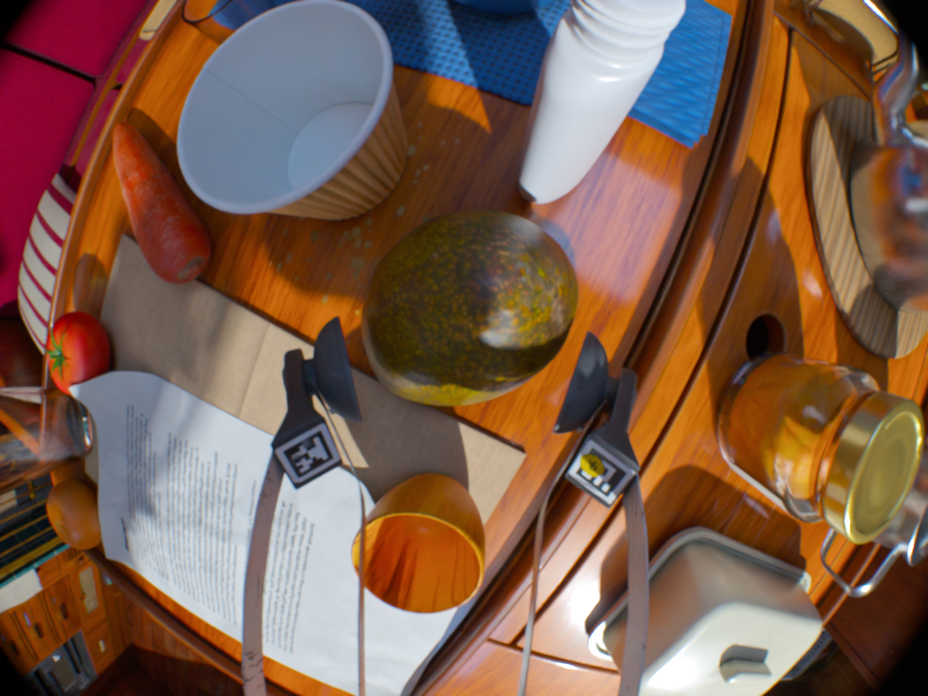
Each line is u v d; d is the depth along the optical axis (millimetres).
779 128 169
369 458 207
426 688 209
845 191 156
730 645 142
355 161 126
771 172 173
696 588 160
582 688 217
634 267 188
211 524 225
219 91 131
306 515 215
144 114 207
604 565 205
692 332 187
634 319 190
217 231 208
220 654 246
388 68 110
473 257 120
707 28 155
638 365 185
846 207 158
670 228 183
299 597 223
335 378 132
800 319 179
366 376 203
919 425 79
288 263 205
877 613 487
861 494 86
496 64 181
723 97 170
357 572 150
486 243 122
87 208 217
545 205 189
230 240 208
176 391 216
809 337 179
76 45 389
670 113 166
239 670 241
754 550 186
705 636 143
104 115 523
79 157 546
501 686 222
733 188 159
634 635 84
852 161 148
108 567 247
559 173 138
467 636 205
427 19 181
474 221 130
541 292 123
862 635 491
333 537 215
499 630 216
